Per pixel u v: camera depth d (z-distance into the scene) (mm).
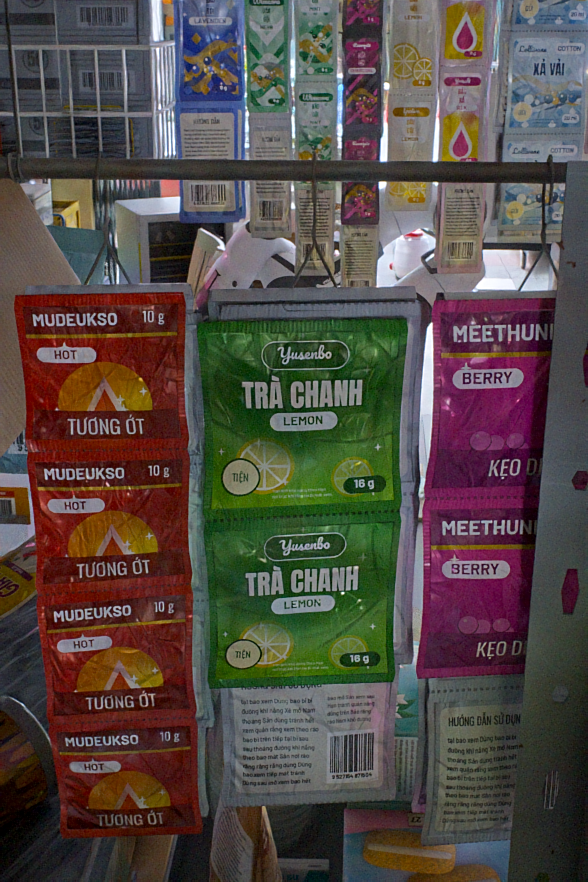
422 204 1153
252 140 1138
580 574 572
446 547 592
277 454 581
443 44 1094
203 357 566
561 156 1123
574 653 588
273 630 617
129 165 544
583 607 578
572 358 533
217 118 1134
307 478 587
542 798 620
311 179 543
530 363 557
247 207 8401
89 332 570
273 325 561
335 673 634
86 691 638
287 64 1114
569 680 594
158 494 604
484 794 655
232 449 581
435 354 552
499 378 558
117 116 1085
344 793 682
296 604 613
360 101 1117
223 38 1103
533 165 535
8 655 1081
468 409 561
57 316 566
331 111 1123
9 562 1070
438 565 595
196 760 665
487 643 610
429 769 650
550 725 604
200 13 1094
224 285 2404
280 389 571
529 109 1105
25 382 580
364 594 616
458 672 618
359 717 662
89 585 620
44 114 1087
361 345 567
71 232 1195
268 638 618
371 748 670
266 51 1105
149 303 568
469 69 1104
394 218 2384
